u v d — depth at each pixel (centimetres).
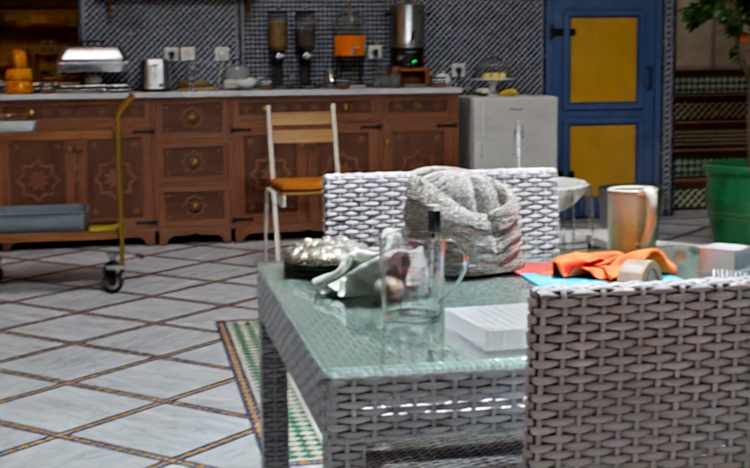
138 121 762.7
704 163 696.7
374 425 150.9
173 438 384.2
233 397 429.6
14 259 727.8
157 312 573.4
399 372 151.2
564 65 861.2
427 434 152.3
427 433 152.4
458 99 830.3
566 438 130.1
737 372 132.4
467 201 211.4
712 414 132.8
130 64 809.1
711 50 1124.0
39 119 752.3
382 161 792.9
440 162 800.6
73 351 499.0
